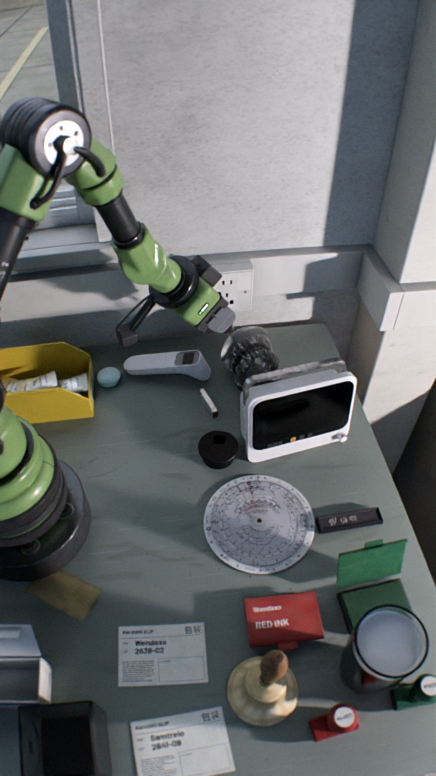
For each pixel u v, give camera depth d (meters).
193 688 0.557
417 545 0.679
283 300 0.970
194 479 0.757
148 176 0.756
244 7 0.598
